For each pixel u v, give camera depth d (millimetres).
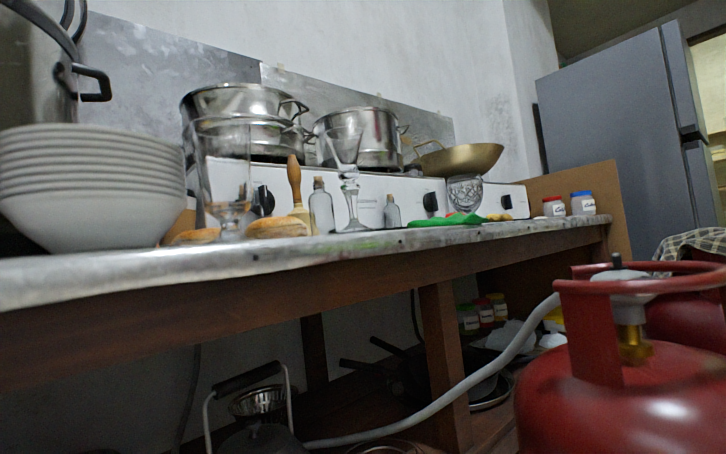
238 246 356
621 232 1301
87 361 289
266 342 1011
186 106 726
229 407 802
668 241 799
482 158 1251
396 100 1556
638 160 1575
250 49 1104
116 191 319
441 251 632
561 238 1030
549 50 2350
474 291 1766
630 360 400
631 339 416
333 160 950
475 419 743
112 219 327
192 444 782
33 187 296
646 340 425
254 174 624
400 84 1591
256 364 983
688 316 676
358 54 1432
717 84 4331
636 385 354
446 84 1853
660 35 1523
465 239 633
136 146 337
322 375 1011
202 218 569
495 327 1453
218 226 570
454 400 631
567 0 2484
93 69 502
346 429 767
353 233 467
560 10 2590
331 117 953
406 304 1422
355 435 683
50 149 299
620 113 1618
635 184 1587
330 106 1288
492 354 1106
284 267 387
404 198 887
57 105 458
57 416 703
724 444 293
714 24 2610
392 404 861
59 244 326
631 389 352
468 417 651
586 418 353
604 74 1658
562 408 377
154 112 892
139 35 893
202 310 353
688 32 2719
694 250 689
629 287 345
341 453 678
